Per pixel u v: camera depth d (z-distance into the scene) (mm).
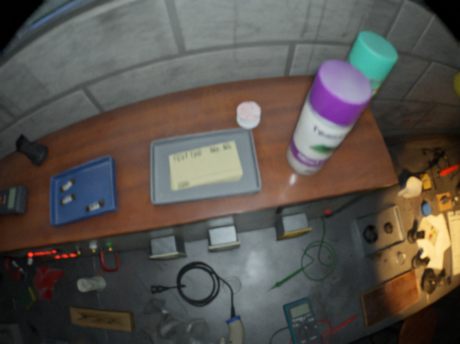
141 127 431
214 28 324
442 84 473
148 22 282
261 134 420
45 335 696
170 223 386
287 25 332
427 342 886
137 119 436
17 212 372
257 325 721
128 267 773
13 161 431
